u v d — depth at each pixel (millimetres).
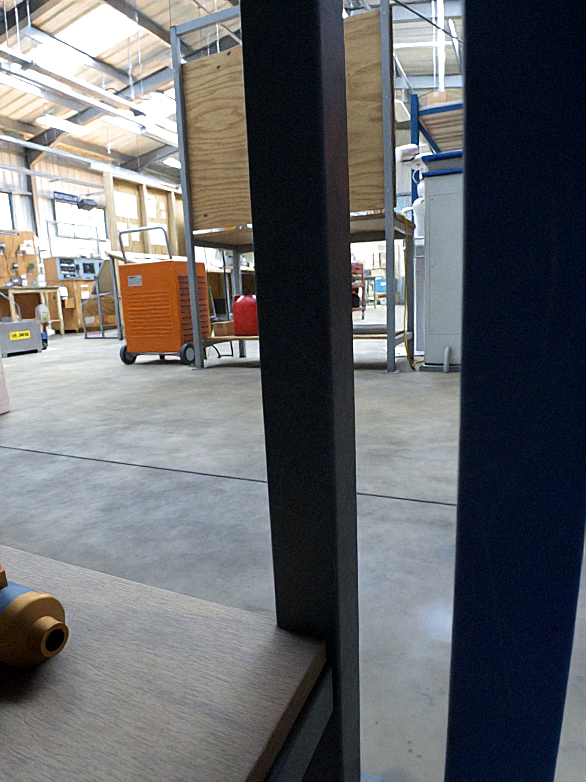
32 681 304
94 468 1320
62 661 322
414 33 10007
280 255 291
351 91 2459
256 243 296
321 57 261
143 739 260
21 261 7636
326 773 363
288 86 268
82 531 950
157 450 1458
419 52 10785
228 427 1684
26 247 7703
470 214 142
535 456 148
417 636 616
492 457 154
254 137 282
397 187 15783
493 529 158
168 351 3382
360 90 2440
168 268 3239
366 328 2817
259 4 265
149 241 6666
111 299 7064
